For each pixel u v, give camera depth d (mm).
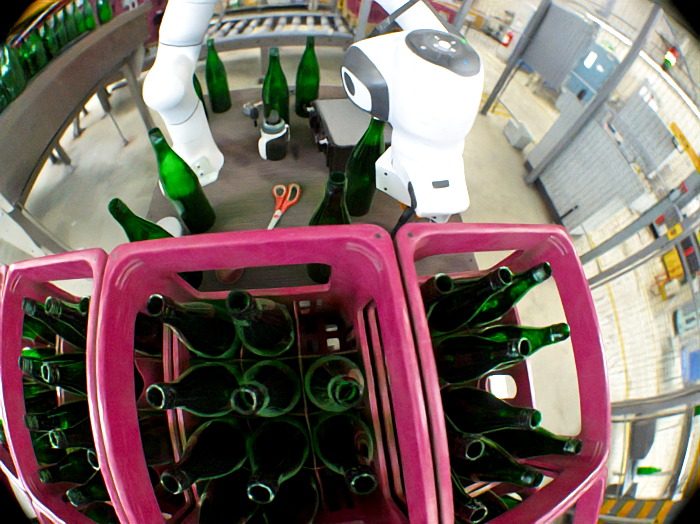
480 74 160
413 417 180
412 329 239
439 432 174
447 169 271
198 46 362
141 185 1330
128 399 169
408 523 188
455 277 432
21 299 154
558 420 1094
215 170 658
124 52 637
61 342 248
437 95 174
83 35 319
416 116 205
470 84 162
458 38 155
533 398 355
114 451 115
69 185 1219
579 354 269
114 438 123
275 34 1534
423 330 209
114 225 1182
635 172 940
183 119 464
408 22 235
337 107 685
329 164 691
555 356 1281
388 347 239
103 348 152
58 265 170
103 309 164
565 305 306
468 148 1955
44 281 191
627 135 891
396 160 292
